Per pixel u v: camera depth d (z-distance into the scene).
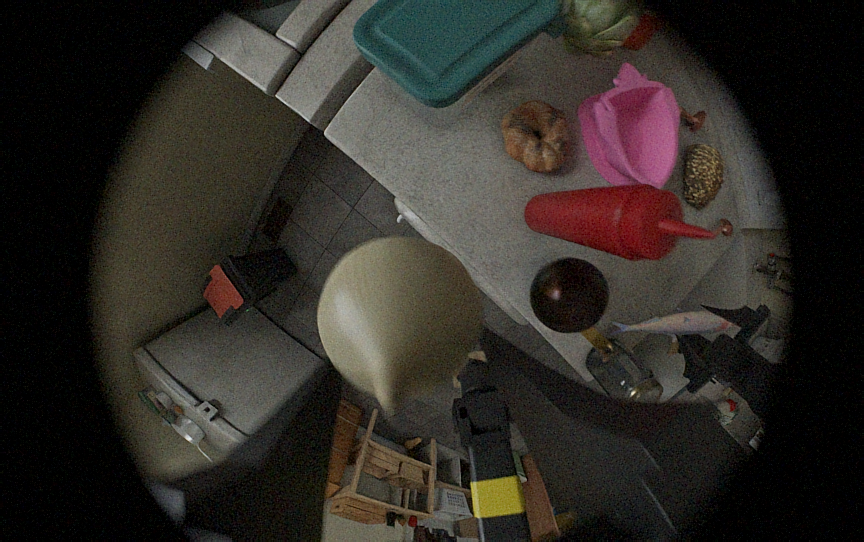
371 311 0.056
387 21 0.104
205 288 0.758
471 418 0.225
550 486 0.054
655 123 0.171
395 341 0.054
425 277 0.062
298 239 1.166
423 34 0.110
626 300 0.305
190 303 0.913
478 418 0.224
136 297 0.511
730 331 0.423
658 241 0.095
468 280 0.074
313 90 0.192
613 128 0.165
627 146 0.205
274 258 1.079
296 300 1.338
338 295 0.062
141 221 0.407
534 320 0.320
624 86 0.143
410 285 0.060
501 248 0.276
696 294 0.568
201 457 0.786
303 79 0.185
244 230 1.051
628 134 0.198
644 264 0.278
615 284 0.293
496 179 0.240
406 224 1.134
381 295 0.058
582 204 0.140
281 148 0.869
